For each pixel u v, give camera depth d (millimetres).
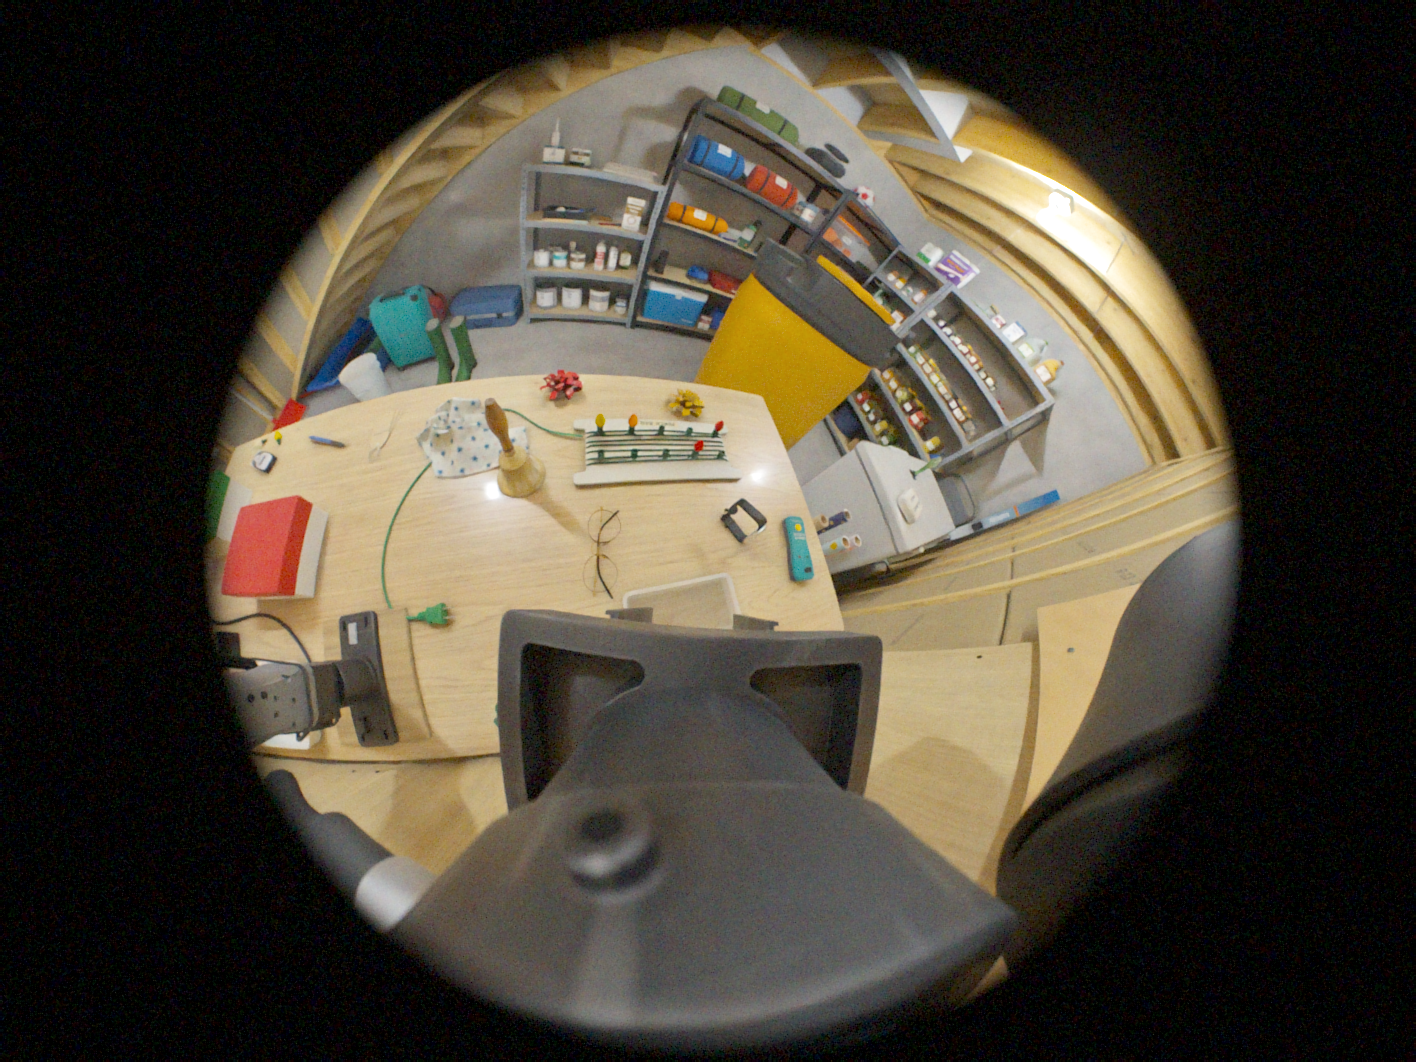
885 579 1325
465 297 885
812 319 827
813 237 1143
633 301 1493
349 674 94
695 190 903
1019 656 148
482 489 287
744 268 1673
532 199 603
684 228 1013
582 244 1099
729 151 547
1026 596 275
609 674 59
